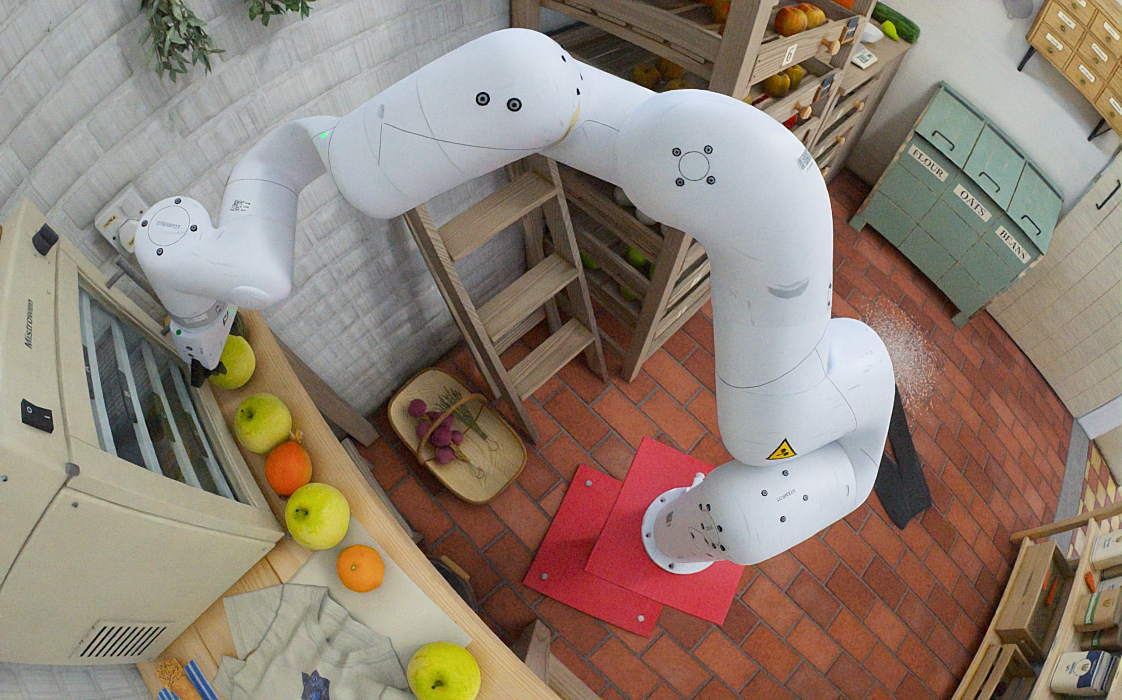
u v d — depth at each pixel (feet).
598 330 4.957
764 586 4.234
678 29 1.954
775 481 1.128
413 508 4.515
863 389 0.968
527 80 0.715
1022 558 3.770
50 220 1.158
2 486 0.428
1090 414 4.700
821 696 3.659
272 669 1.368
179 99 1.431
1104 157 2.735
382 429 4.861
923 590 4.096
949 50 4.048
